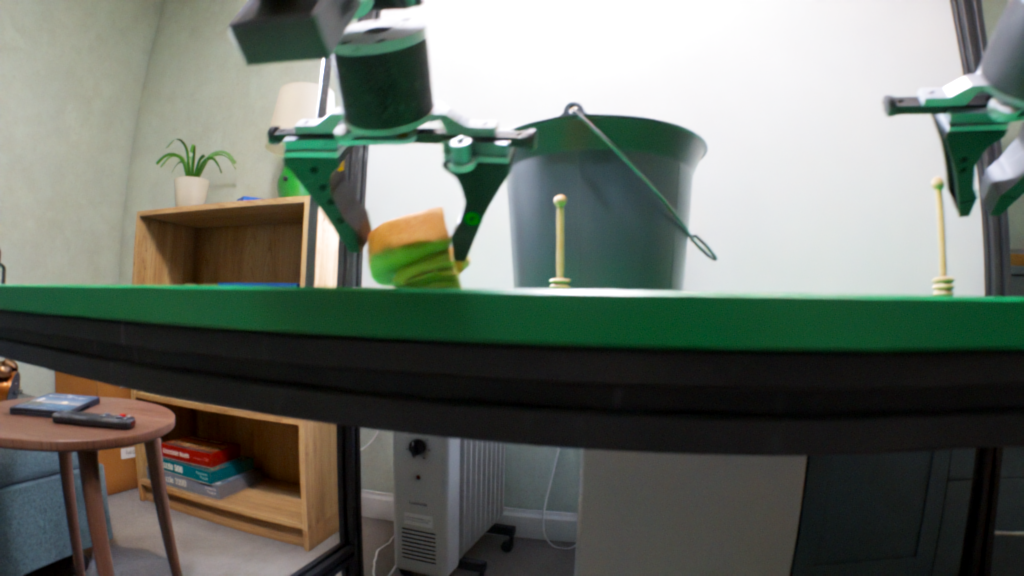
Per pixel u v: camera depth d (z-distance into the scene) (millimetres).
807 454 170
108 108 1940
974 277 804
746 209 937
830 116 895
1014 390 153
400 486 1234
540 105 1046
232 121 1982
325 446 1572
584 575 1074
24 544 884
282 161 1915
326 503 1562
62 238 1764
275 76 1945
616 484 1070
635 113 996
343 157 341
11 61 1426
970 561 741
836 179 891
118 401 1007
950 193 297
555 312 185
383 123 295
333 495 1607
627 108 1001
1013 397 153
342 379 226
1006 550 951
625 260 645
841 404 174
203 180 1728
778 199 921
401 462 1235
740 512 1011
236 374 242
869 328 156
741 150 941
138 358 262
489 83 1076
